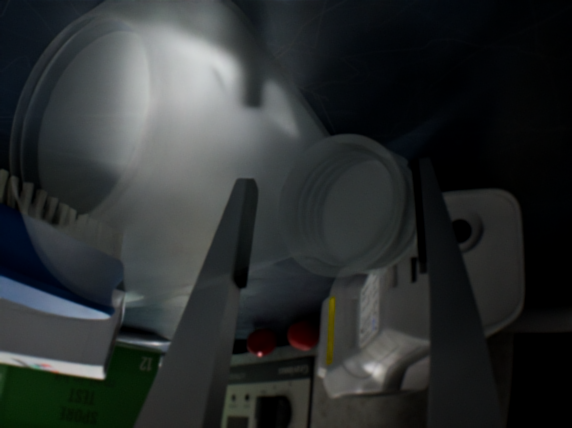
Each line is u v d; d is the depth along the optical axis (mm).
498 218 169
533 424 470
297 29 136
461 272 128
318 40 138
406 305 170
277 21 134
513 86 147
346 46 139
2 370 488
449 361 112
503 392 409
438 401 105
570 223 238
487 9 123
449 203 178
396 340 177
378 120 167
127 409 533
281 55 145
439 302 125
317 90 156
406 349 182
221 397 132
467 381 106
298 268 307
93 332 356
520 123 163
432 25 130
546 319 358
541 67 138
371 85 152
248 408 525
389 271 184
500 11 123
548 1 118
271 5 129
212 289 148
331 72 149
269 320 449
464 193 177
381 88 153
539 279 330
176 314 453
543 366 503
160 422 122
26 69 160
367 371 247
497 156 182
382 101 158
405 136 174
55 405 496
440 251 135
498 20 125
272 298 376
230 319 145
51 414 491
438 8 124
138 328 541
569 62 135
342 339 267
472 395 103
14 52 154
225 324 141
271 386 503
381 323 189
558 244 265
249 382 540
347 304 272
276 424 458
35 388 492
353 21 131
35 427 479
